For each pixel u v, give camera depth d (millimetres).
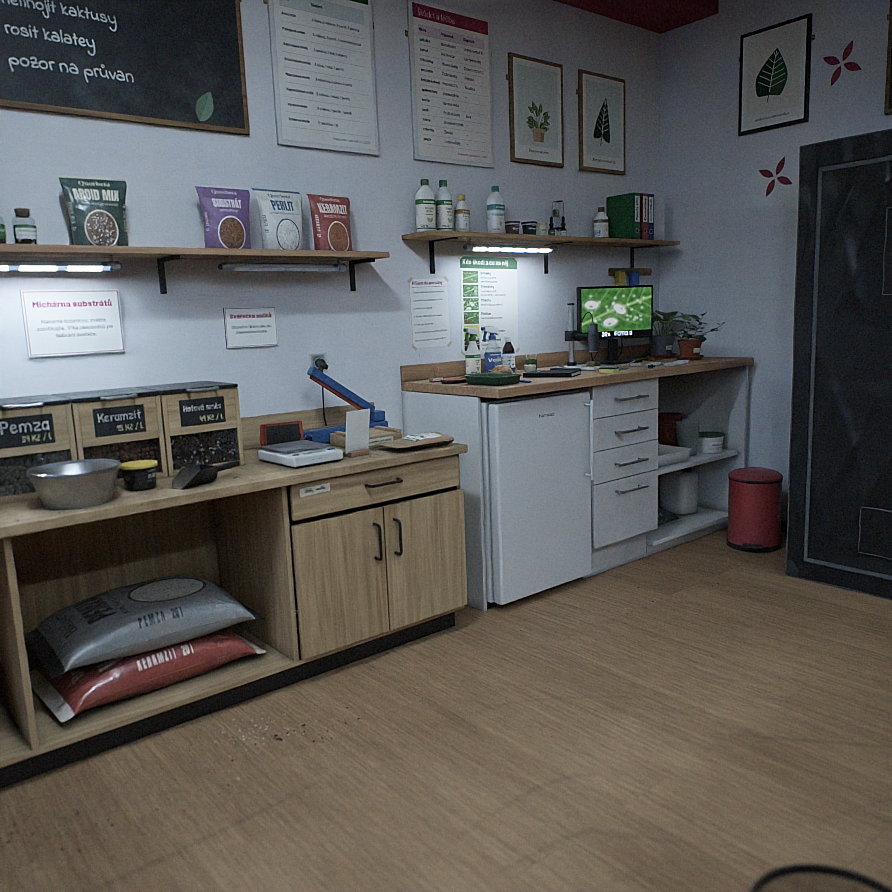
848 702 2377
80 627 2331
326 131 3076
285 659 2599
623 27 4108
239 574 2830
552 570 3324
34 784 2119
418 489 2804
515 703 2452
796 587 3344
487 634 2985
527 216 3819
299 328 3111
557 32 3817
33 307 2504
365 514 2672
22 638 2054
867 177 3022
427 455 2788
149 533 2801
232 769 2152
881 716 2290
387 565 2753
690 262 4348
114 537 2725
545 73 3772
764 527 3805
